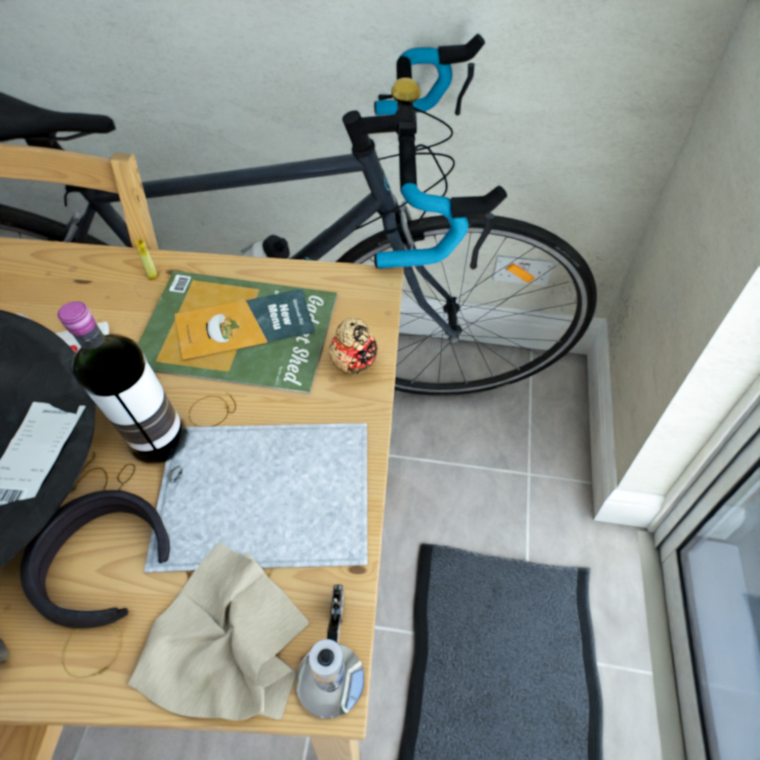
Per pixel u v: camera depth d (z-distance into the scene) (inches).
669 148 59.52
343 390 41.94
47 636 33.34
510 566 65.51
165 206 72.57
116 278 46.95
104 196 52.86
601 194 63.97
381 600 63.56
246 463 38.67
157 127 64.91
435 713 58.09
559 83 56.17
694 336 50.12
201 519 36.64
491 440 73.87
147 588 34.65
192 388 41.78
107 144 67.34
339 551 35.76
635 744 57.55
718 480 55.52
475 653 60.84
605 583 65.08
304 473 38.37
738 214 45.60
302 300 45.88
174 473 37.14
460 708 58.35
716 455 55.64
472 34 54.02
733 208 46.54
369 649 33.14
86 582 34.81
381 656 60.75
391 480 70.76
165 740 56.91
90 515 36.17
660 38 52.64
